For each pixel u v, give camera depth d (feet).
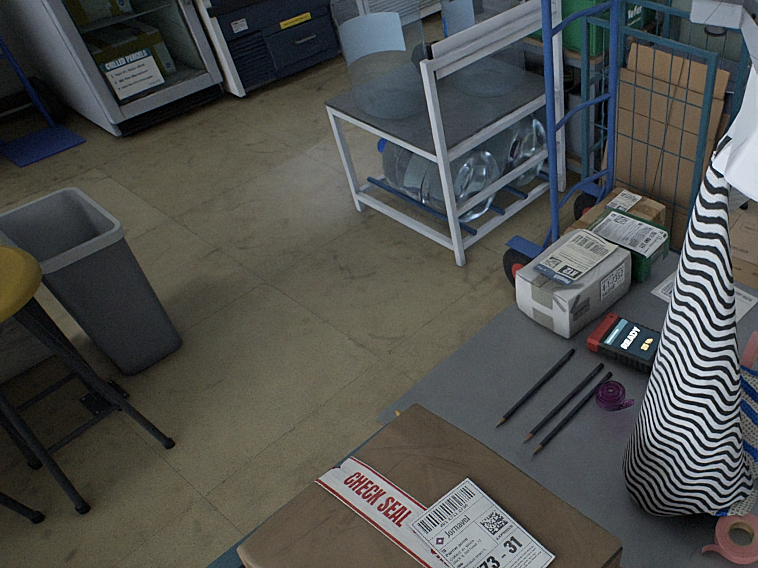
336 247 8.033
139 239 8.106
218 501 5.649
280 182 8.987
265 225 8.323
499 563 1.924
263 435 6.123
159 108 9.786
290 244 8.066
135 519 5.528
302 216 8.460
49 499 5.649
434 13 13.135
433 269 7.767
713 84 6.150
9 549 5.336
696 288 2.064
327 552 1.935
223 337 6.979
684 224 7.586
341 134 7.779
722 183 1.883
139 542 5.387
